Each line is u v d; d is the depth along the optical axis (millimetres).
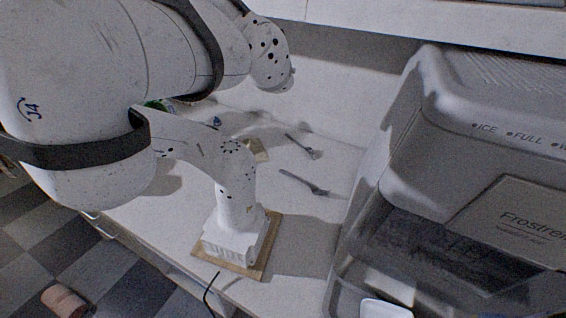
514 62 302
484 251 395
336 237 539
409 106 282
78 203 152
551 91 216
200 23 175
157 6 158
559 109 173
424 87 246
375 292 418
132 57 138
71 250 1217
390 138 332
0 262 1149
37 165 132
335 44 666
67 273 1126
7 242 1232
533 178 183
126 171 164
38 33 105
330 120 831
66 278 1108
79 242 1255
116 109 150
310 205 610
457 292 352
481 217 221
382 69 647
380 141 432
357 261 384
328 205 614
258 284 447
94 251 1220
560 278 269
